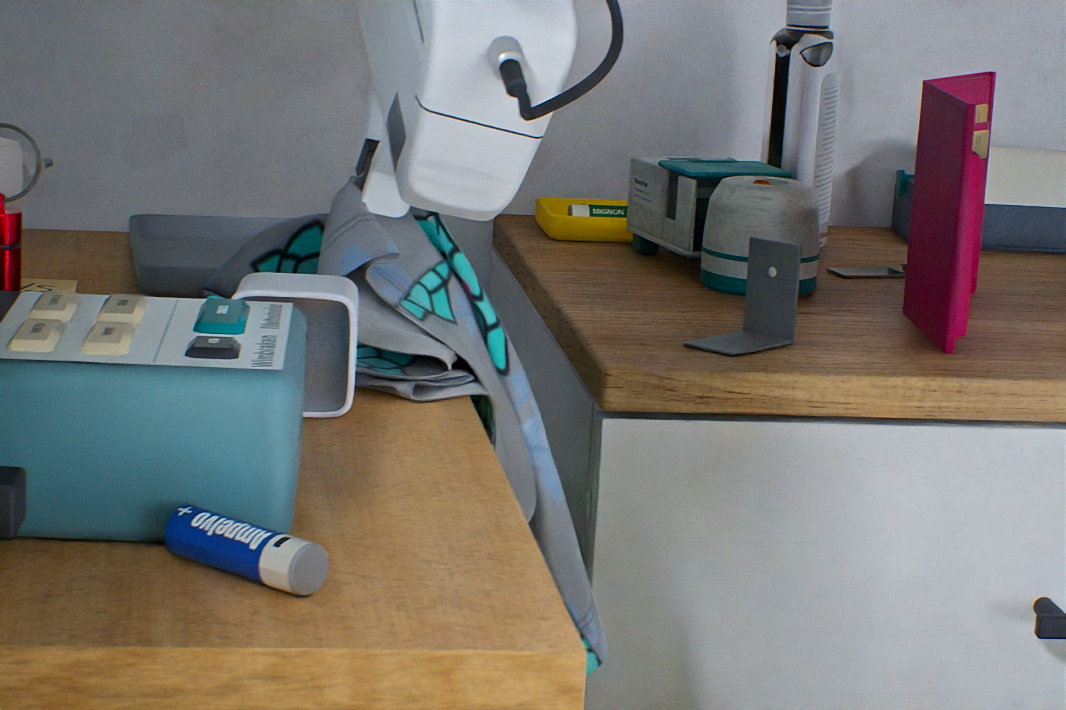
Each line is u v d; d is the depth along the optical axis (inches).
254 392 28.26
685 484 50.77
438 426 34.72
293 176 66.85
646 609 51.22
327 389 34.68
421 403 35.96
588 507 51.43
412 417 35.13
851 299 58.43
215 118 66.27
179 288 42.01
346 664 25.62
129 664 25.32
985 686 52.55
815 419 51.19
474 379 37.68
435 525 30.05
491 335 39.21
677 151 68.07
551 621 26.80
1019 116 69.12
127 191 66.36
